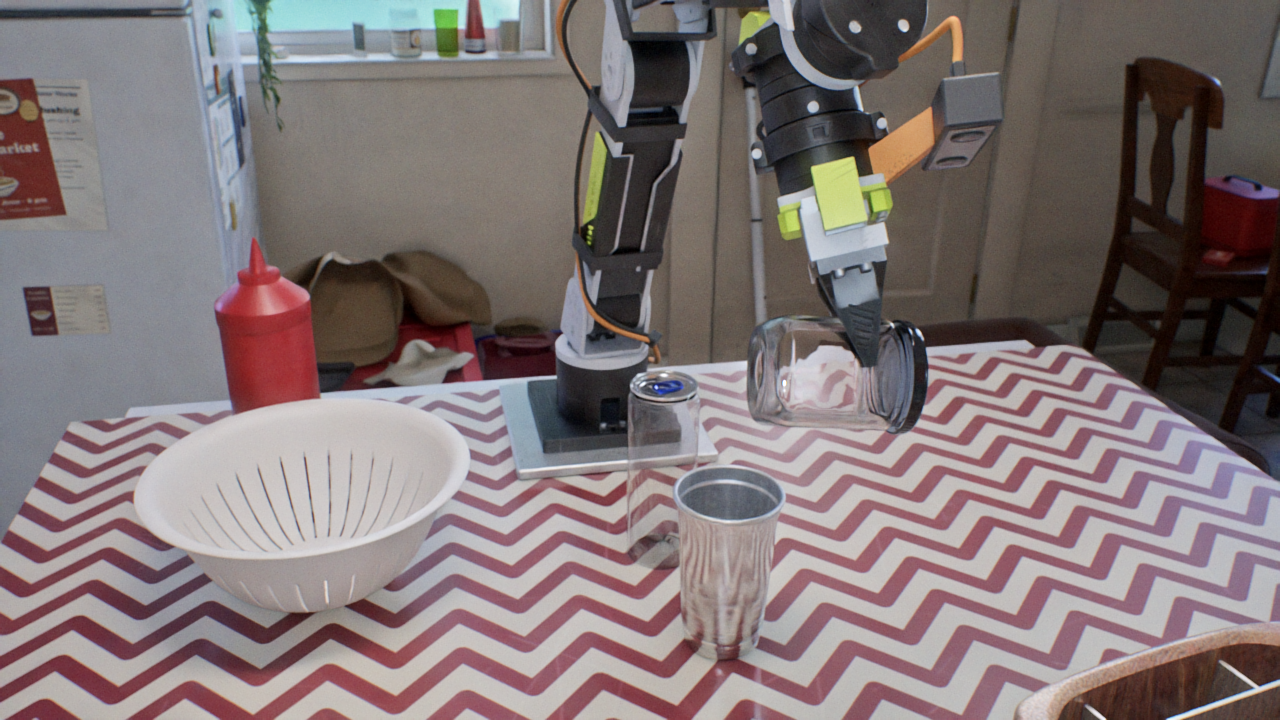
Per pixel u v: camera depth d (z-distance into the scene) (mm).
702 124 3018
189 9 1975
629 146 893
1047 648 813
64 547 917
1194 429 1148
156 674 773
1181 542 948
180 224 2072
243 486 914
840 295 578
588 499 1001
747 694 763
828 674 783
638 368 1078
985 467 1066
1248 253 3072
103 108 1960
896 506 997
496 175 2960
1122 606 862
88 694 753
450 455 878
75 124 1960
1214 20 3266
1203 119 2787
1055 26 3157
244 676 772
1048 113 3265
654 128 881
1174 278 2986
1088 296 3566
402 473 934
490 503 992
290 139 2801
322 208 2890
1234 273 2970
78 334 2111
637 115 917
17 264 2034
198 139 2019
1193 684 578
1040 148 3306
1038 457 1087
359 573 791
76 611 838
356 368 2532
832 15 541
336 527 935
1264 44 3338
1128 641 822
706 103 2996
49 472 1032
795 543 938
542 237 3061
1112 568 911
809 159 604
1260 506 1006
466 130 2893
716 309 3278
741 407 1181
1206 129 2799
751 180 2999
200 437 892
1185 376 3441
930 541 944
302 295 946
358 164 2865
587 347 1075
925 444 1109
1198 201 2879
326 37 2836
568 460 1045
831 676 781
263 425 929
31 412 2151
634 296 1039
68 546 919
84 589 864
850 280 577
